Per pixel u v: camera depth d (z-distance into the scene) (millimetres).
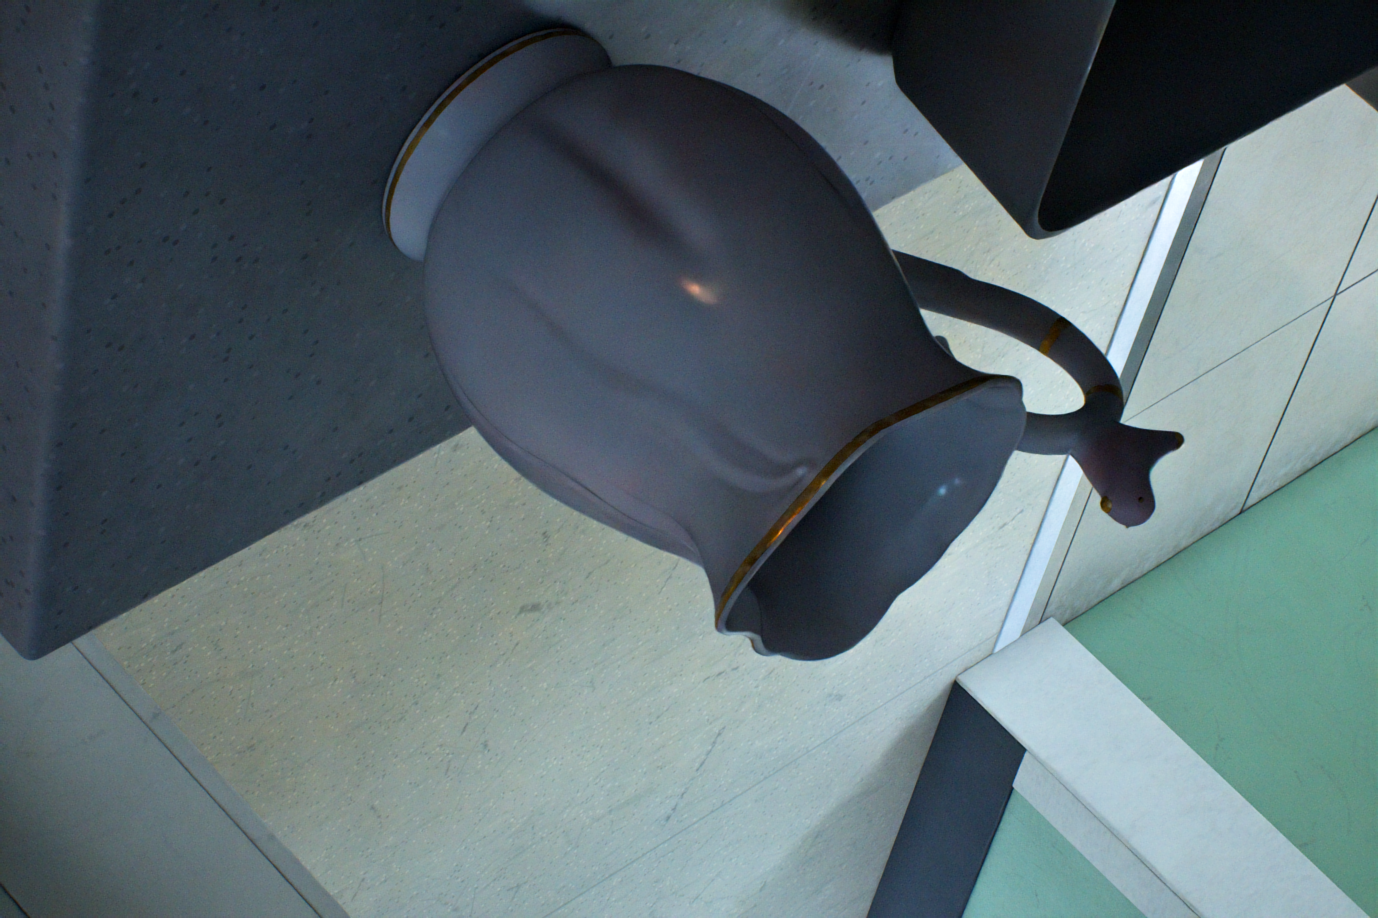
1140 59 865
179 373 731
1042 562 3834
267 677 2907
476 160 718
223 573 2759
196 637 2794
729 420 691
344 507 2814
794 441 687
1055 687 3902
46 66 658
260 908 2089
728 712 3555
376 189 735
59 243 681
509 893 3490
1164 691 3971
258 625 2844
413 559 2939
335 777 3096
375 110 717
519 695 3227
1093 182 838
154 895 2083
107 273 693
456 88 727
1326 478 4195
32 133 671
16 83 668
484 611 3079
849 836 3990
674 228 696
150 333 715
